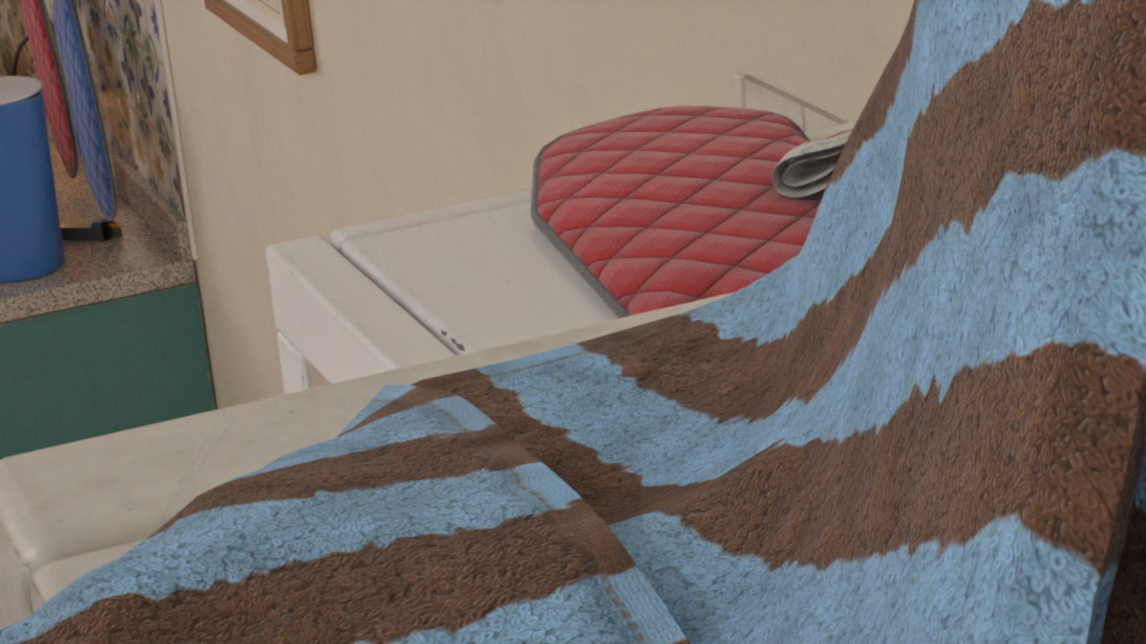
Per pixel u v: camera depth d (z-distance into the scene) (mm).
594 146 1272
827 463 316
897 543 276
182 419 430
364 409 403
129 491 404
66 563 381
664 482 374
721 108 1314
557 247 1172
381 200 2456
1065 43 262
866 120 370
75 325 3235
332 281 1181
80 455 419
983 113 281
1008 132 272
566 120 1956
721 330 423
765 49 1610
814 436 328
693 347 422
